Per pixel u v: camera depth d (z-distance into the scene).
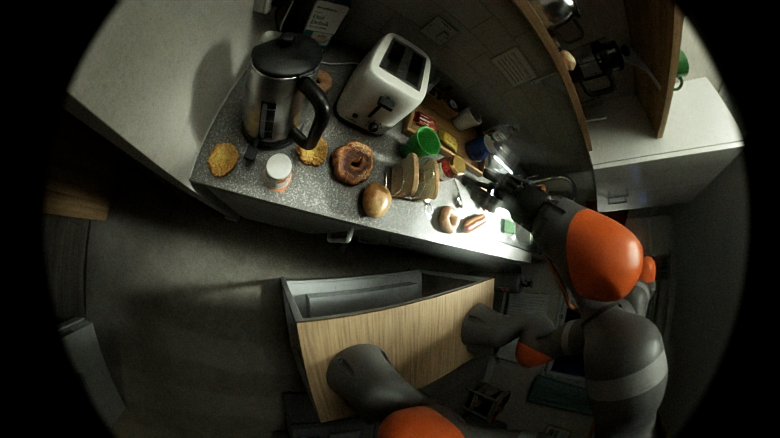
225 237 0.944
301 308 1.054
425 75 0.414
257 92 0.215
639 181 0.386
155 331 0.513
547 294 2.027
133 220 0.508
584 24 0.201
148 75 0.062
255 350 0.947
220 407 0.646
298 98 0.265
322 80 0.436
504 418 1.765
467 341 0.863
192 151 0.251
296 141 0.356
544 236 0.260
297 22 0.387
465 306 0.905
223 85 0.263
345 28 0.440
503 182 0.369
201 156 0.286
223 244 0.933
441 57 0.536
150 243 0.595
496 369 2.288
